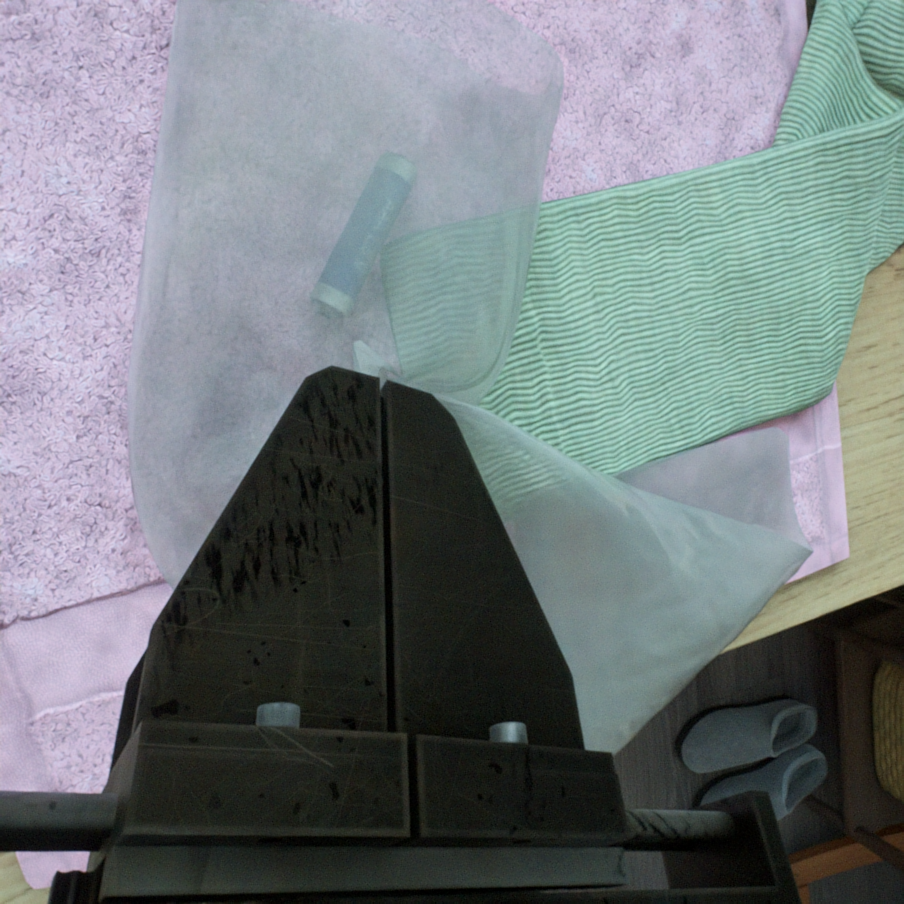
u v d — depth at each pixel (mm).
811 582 282
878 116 243
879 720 1244
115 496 180
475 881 102
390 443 139
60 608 178
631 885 1265
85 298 172
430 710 112
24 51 162
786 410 251
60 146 167
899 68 247
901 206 271
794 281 236
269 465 123
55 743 182
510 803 103
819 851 1379
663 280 230
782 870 126
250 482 120
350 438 135
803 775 1366
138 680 116
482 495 143
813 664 1371
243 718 99
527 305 212
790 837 1405
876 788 1290
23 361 169
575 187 218
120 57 169
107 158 171
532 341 214
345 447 133
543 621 133
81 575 179
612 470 228
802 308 240
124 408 178
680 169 231
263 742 92
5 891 185
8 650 175
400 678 113
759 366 245
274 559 114
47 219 167
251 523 116
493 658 123
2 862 184
